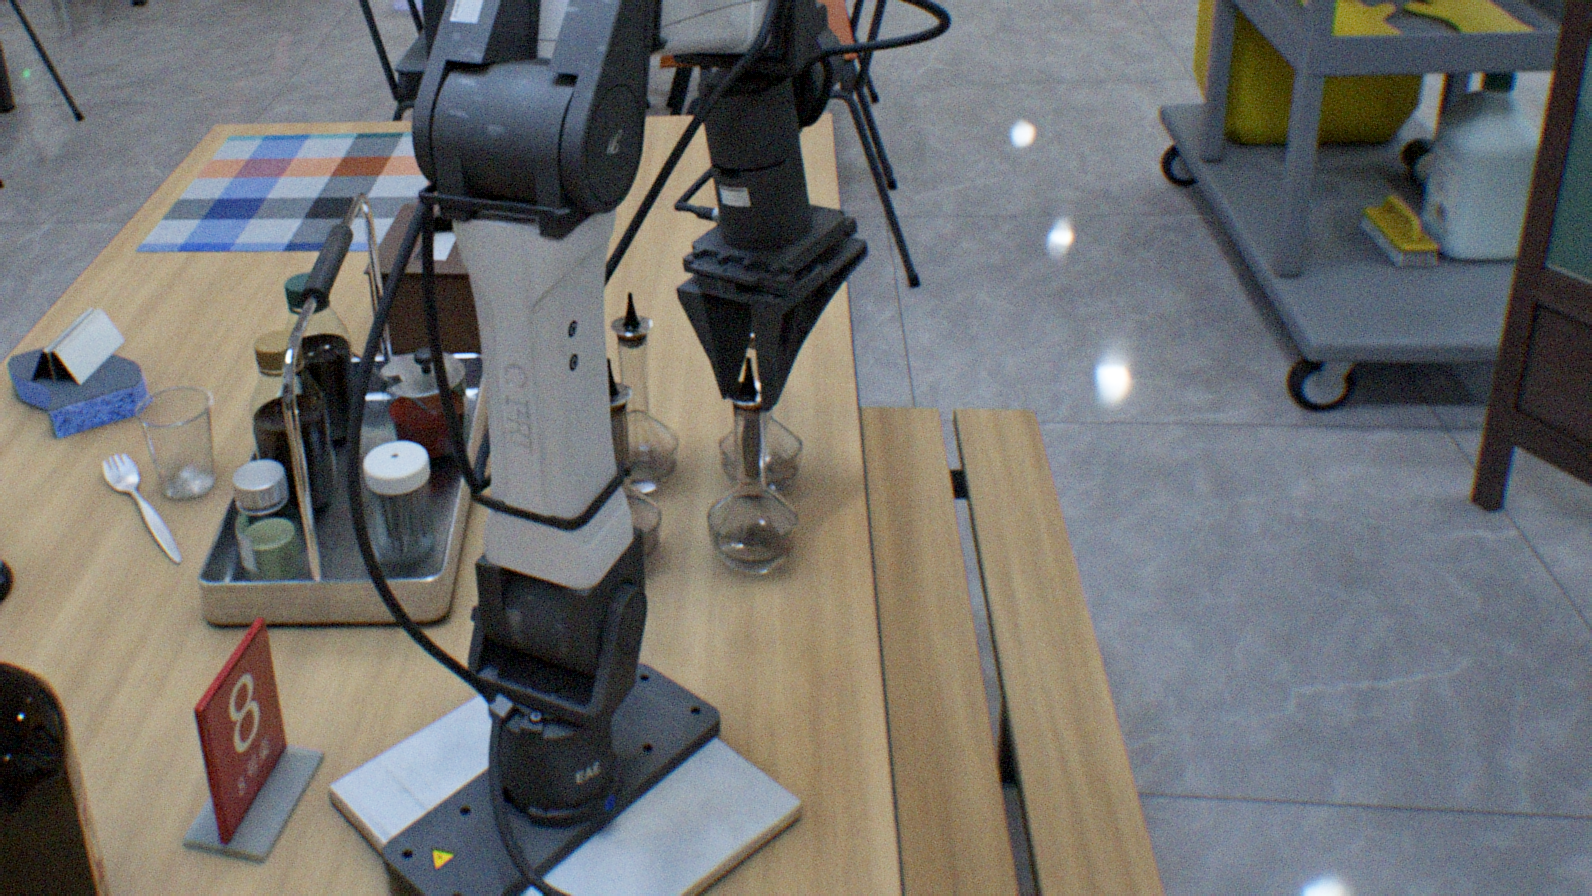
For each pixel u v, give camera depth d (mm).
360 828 843
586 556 765
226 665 834
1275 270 2568
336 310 1423
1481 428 2399
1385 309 2436
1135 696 1933
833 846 813
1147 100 3754
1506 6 2614
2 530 1140
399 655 978
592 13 686
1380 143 3020
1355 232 2684
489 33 707
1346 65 2402
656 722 877
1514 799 1740
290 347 958
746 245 958
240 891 817
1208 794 1781
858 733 886
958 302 2901
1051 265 3008
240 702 844
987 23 4385
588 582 769
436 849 805
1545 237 2038
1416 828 1714
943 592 1468
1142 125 3614
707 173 1026
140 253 1573
